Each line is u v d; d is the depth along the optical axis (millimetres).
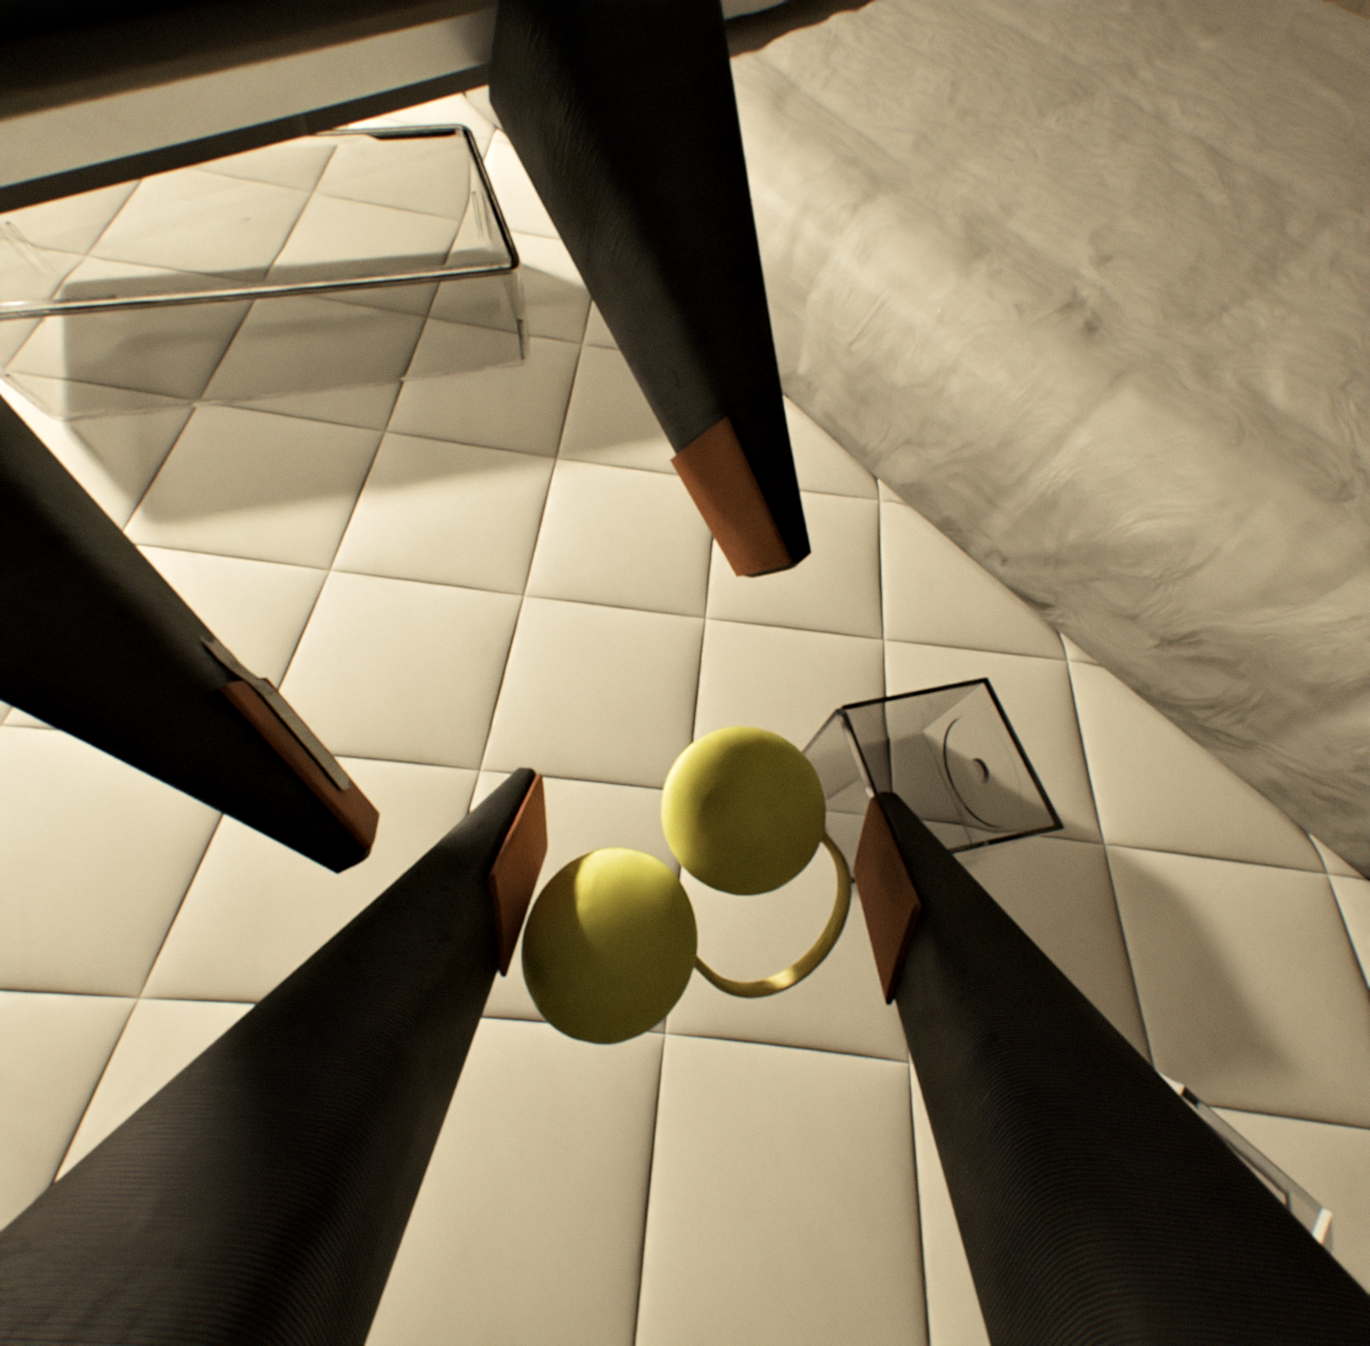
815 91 796
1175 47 904
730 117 89
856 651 397
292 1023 65
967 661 401
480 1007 88
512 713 360
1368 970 342
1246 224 737
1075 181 749
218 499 404
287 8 76
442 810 335
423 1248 264
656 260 89
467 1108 283
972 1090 70
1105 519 621
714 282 90
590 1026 93
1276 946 343
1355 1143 309
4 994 289
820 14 868
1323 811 636
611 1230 271
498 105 98
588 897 96
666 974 95
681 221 87
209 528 395
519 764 348
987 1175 67
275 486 412
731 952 317
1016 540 707
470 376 467
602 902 95
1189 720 681
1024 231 710
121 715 67
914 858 94
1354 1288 52
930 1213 283
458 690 364
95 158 76
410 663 368
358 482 419
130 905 307
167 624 71
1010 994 73
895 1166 288
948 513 756
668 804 105
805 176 719
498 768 346
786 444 99
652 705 370
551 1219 271
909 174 742
